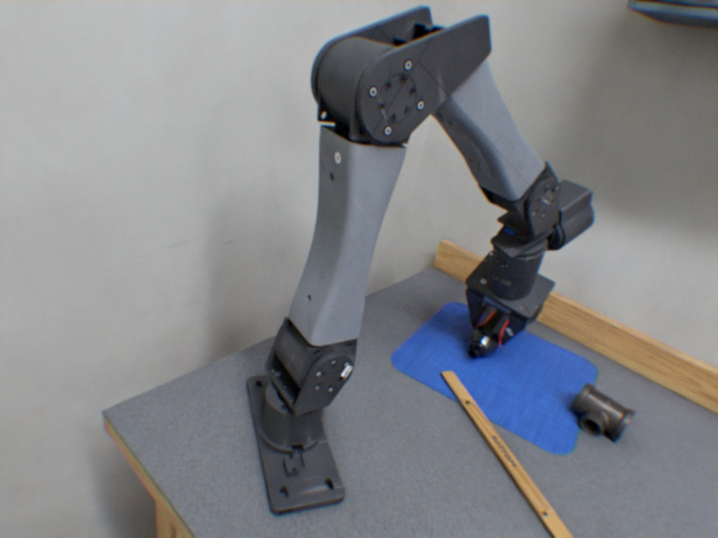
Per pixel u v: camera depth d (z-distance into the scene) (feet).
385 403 2.019
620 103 2.349
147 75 1.697
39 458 2.083
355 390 2.058
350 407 1.965
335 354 1.513
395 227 3.359
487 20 1.173
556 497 1.745
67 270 1.800
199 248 2.197
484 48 1.211
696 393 2.366
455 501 1.658
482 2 2.667
